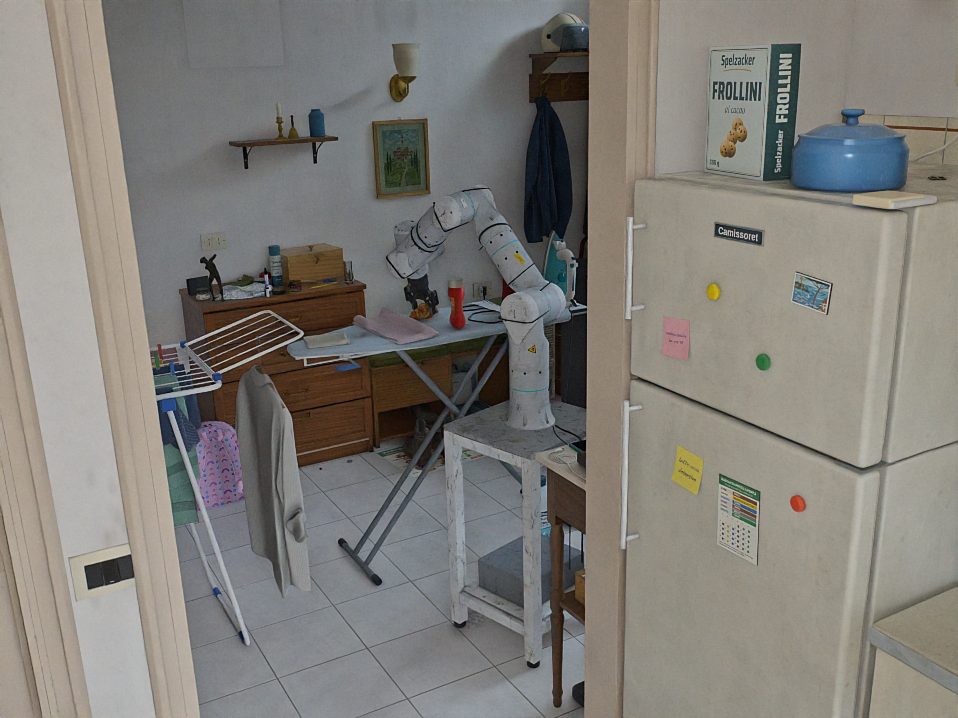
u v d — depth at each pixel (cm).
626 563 213.1
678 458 190.2
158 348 303.8
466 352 481.7
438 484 428.7
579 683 284.5
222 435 404.5
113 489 155.4
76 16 134.6
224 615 330.4
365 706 281.3
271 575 355.7
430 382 355.9
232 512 407.3
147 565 159.3
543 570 304.5
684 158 197.3
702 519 187.1
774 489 168.3
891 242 140.1
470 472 440.3
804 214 151.8
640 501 204.2
